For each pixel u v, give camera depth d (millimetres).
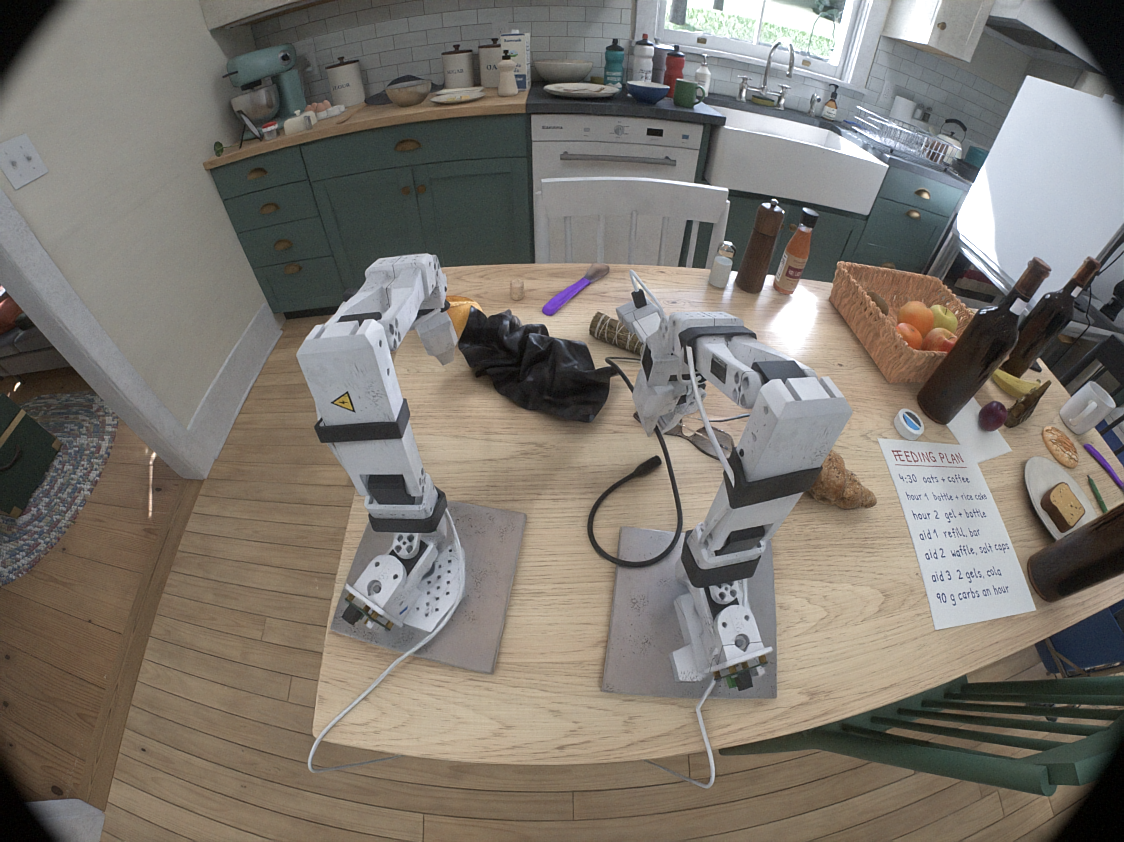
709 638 309
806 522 435
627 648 352
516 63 1232
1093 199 613
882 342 576
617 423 526
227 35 1036
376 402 249
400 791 764
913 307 613
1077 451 480
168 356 1122
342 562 408
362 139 1205
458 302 601
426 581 376
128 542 1112
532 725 317
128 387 933
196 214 1164
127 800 600
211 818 633
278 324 1835
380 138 1211
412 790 769
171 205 1030
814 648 345
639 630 362
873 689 309
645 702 328
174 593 1023
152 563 1073
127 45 659
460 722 316
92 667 810
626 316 420
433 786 780
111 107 686
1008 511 419
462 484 472
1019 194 862
